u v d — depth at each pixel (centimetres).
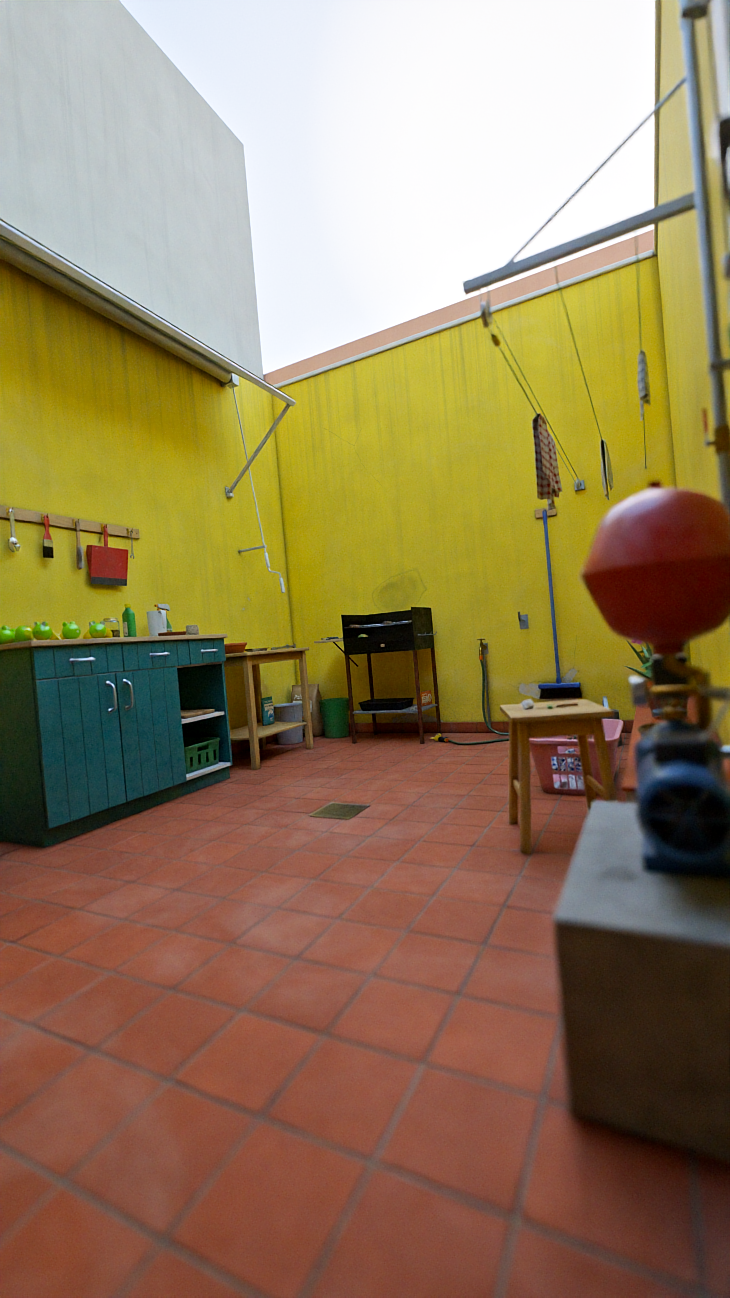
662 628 105.6
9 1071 104.0
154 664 285.8
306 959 133.0
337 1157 80.9
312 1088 93.9
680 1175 74.0
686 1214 69.2
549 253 155.2
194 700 344.6
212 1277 66.6
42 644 232.7
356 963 129.6
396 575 443.5
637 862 100.9
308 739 408.2
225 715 333.7
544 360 385.2
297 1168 79.7
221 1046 105.9
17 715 237.2
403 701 404.9
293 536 486.9
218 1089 95.4
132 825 254.9
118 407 344.3
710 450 172.1
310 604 481.9
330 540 469.9
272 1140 84.6
